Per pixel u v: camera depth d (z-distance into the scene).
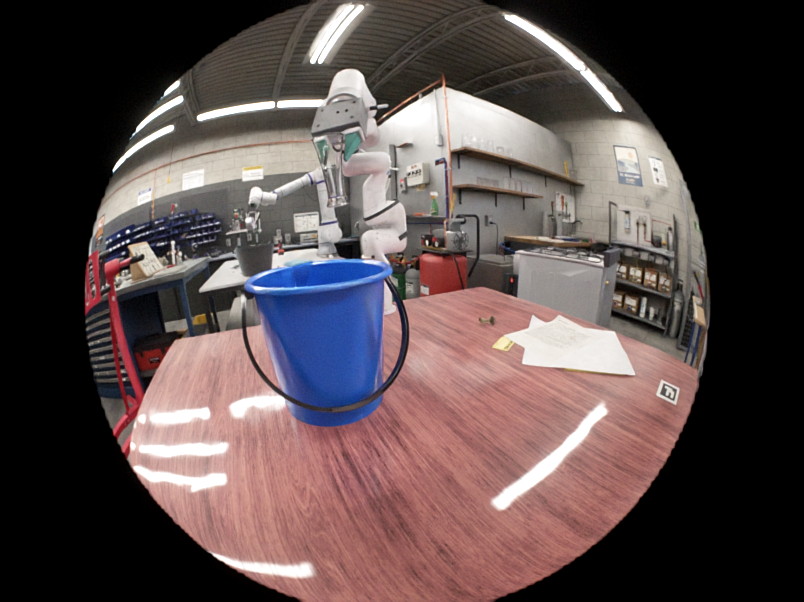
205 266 2.293
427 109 2.328
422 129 2.486
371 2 1.209
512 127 2.529
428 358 0.723
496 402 0.521
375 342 0.482
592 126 2.610
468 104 2.208
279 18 1.084
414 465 0.382
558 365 0.618
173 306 3.232
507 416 0.475
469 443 0.419
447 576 0.181
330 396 0.450
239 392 0.560
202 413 0.463
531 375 0.602
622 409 0.406
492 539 0.230
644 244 2.374
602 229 3.083
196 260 2.171
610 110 2.123
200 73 1.580
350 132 0.417
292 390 0.455
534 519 0.244
